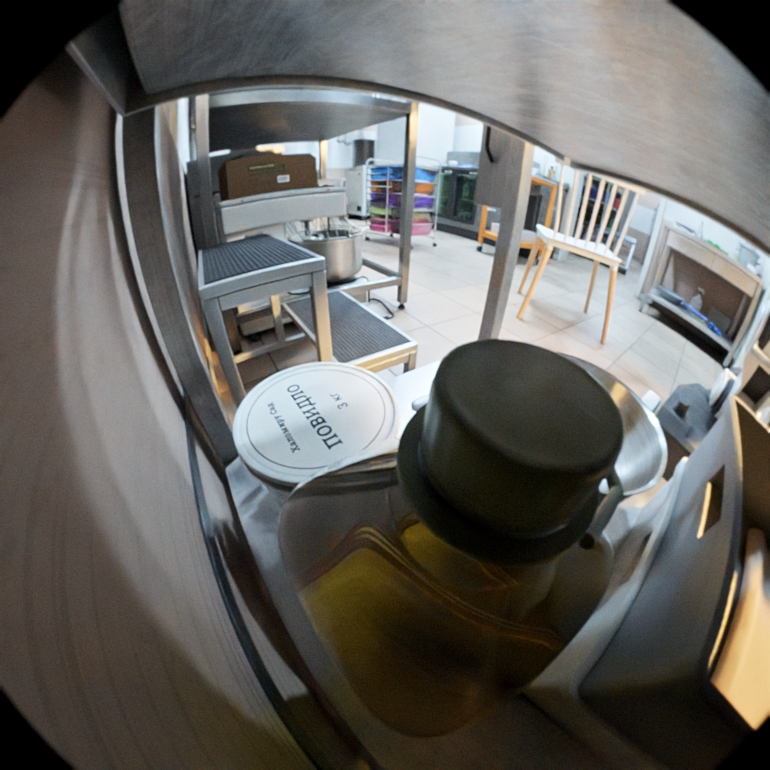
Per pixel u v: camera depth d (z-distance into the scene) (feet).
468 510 0.199
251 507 1.242
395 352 2.164
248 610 0.737
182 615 0.361
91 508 0.257
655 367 3.841
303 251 1.531
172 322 0.901
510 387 0.207
